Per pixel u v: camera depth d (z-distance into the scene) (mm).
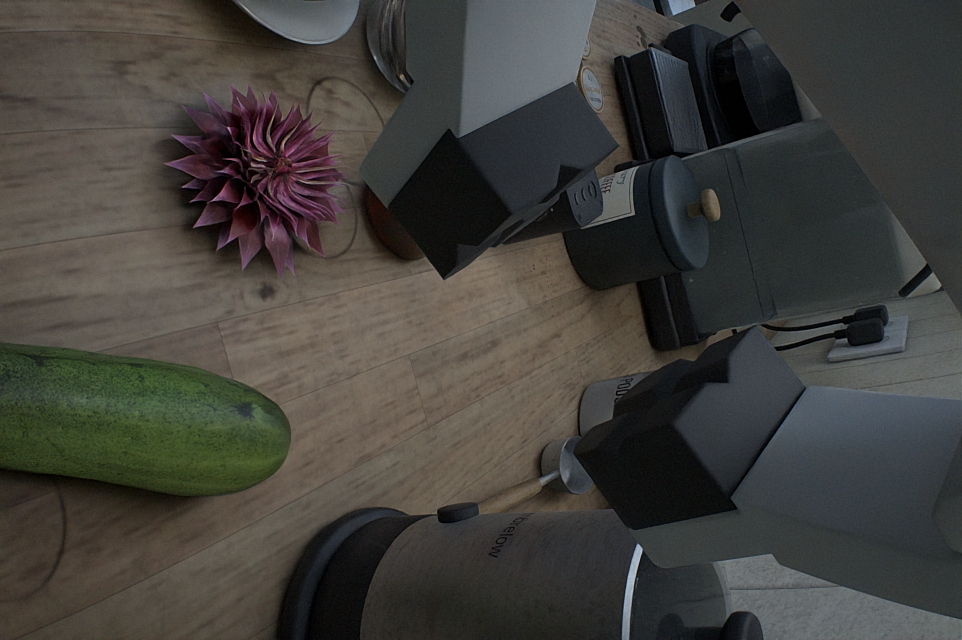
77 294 263
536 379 516
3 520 221
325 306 364
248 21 358
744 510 62
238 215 308
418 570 283
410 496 388
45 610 225
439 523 309
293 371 340
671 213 547
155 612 262
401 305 412
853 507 57
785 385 73
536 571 254
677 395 69
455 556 279
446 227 70
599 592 235
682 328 677
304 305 353
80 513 247
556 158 69
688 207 575
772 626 353
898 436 63
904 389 664
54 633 225
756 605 378
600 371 601
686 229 567
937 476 57
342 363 366
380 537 312
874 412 67
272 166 321
